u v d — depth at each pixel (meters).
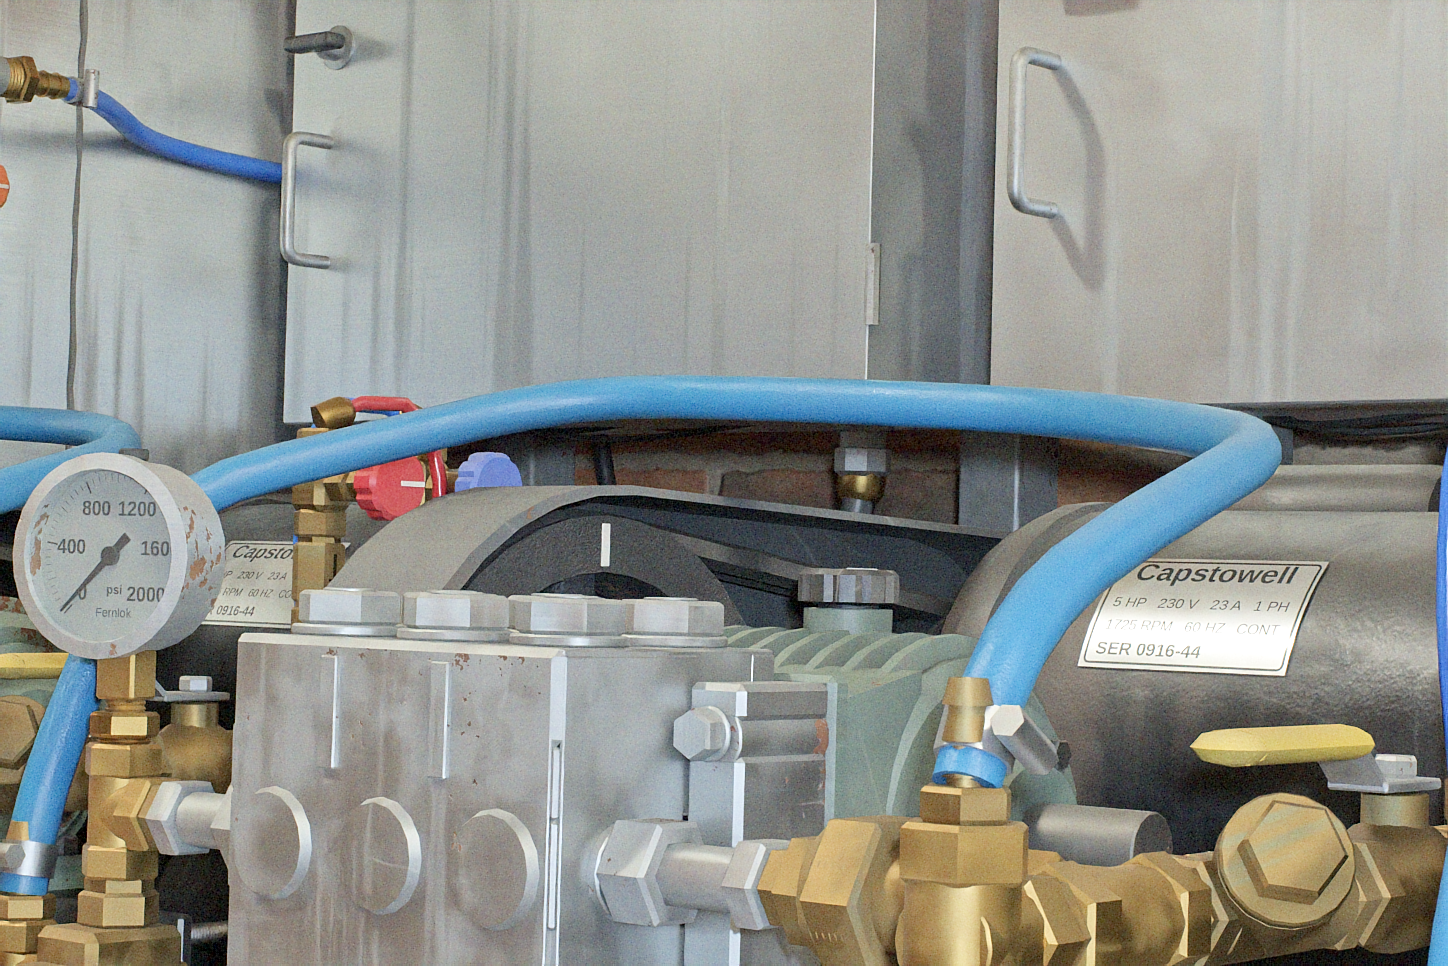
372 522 1.388
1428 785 0.801
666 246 1.532
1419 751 0.976
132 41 1.660
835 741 0.836
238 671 0.861
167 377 1.678
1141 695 1.050
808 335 1.468
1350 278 1.273
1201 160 1.324
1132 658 1.057
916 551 1.251
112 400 1.648
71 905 1.272
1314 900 0.697
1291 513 1.102
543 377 1.586
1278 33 1.302
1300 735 0.750
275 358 1.740
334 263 1.698
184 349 1.688
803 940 0.742
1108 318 1.353
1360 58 1.275
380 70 1.680
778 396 1.033
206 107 1.700
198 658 1.385
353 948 0.824
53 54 1.618
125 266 1.656
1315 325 1.283
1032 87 1.386
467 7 1.636
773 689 0.816
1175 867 0.708
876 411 1.016
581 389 1.058
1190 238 1.326
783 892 0.739
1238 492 0.765
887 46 1.462
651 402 1.053
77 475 0.927
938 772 0.649
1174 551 1.087
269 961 0.846
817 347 1.464
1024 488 1.573
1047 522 1.140
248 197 1.724
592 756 0.787
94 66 1.639
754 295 1.492
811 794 0.828
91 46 1.638
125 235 1.656
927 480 1.855
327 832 0.833
